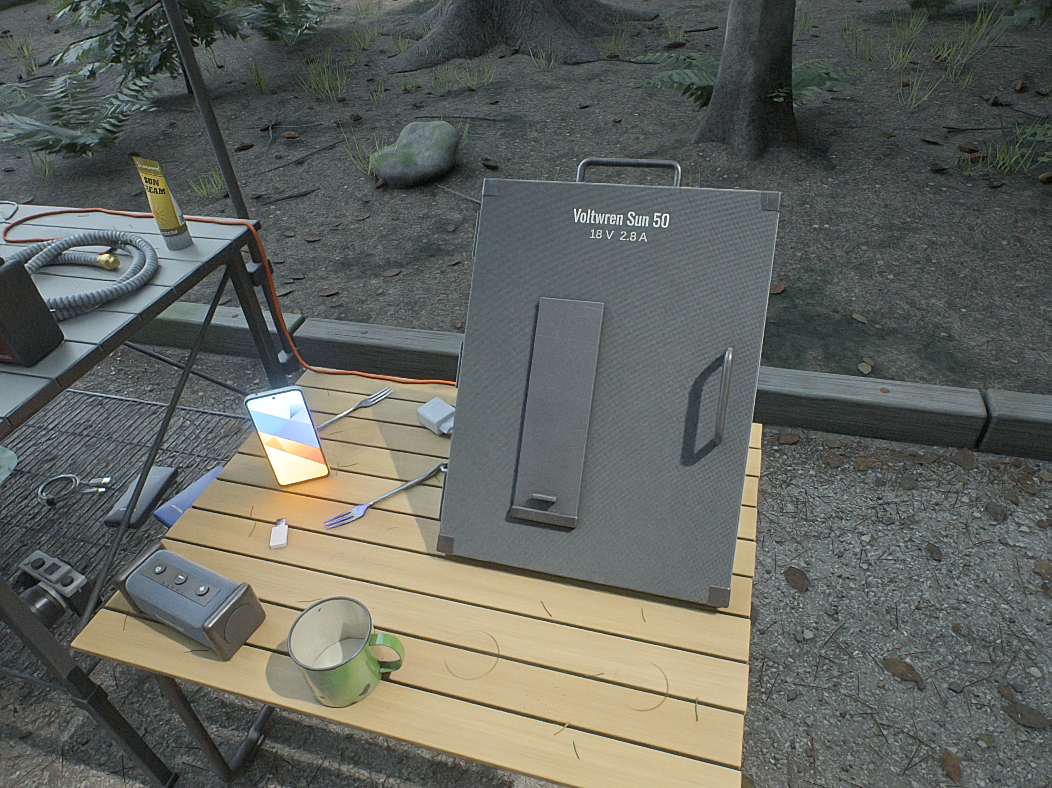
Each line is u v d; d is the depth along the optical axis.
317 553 0.932
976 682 1.195
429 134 3.002
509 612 0.846
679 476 0.821
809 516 1.506
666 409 0.827
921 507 1.503
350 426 1.130
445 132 2.953
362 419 1.150
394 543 0.936
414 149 3.012
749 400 0.803
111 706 1.015
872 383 1.671
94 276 1.033
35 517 1.669
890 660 1.237
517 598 0.855
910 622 1.296
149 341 2.222
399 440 1.096
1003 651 1.237
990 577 1.357
